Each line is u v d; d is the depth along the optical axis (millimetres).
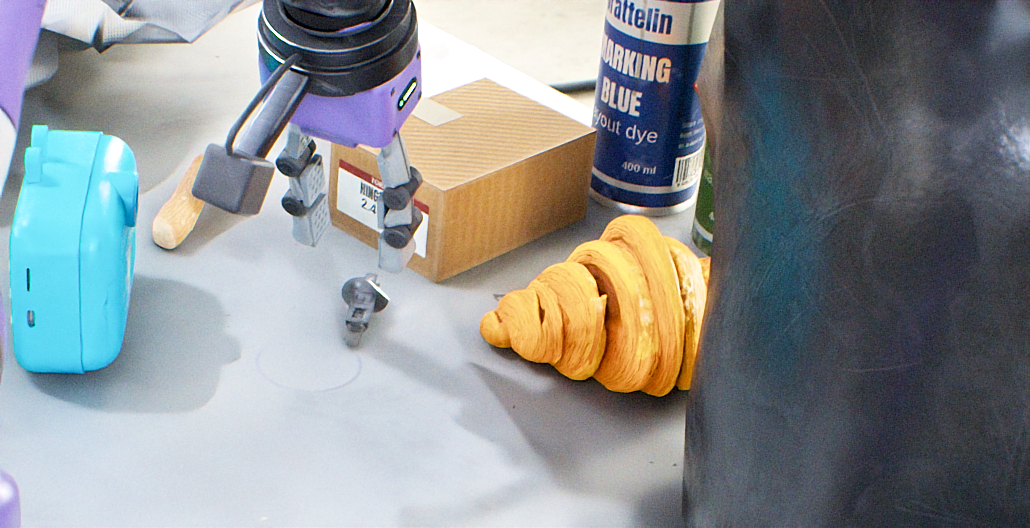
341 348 1005
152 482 900
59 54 1249
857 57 701
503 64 1299
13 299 920
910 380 692
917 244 680
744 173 774
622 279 978
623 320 974
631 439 968
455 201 1044
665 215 1154
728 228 793
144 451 918
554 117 1116
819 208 724
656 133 1121
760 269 760
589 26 3290
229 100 1217
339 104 869
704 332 812
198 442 928
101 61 1246
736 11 750
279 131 837
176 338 997
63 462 905
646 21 1083
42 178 933
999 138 651
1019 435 675
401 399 974
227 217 1100
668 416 987
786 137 743
